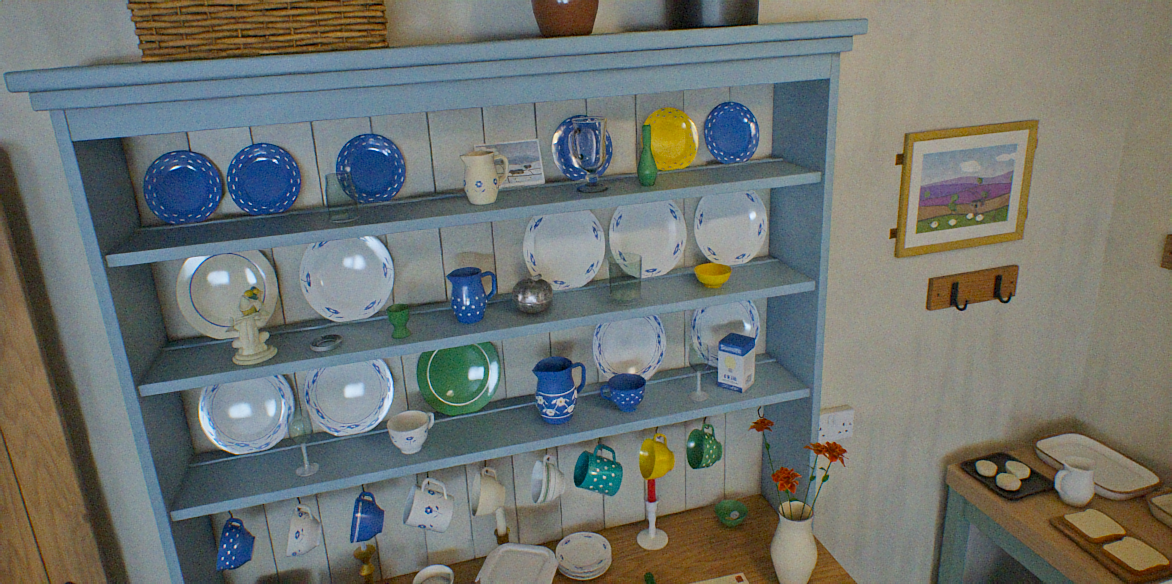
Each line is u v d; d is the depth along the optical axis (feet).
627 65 4.519
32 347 4.635
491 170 4.790
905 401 7.053
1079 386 7.622
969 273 6.749
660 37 4.458
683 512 6.620
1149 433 6.979
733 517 6.452
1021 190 6.662
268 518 5.604
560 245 5.546
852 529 7.341
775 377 5.932
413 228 4.566
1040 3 6.209
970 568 7.969
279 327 5.178
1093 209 7.005
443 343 4.829
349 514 5.773
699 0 4.675
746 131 5.688
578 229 5.571
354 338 4.907
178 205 4.744
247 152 4.825
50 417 4.780
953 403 7.225
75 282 4.852
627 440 6.265
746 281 5.533
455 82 4.342
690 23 4.752
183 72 3.841
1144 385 6.969
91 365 5.021
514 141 5.292
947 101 6.242
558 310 5.183
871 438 7.074
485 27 5.089
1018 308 7.100
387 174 5.053
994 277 6.823
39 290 4.810
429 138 5.198
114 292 4.225
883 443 7.133
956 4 6.006
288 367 4.603
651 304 5.191
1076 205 6.937
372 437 5.395
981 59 6.214
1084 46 6.451
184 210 4.752
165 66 3.812
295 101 4.142
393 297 5.446
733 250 5.894
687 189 4.983
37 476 4.871
